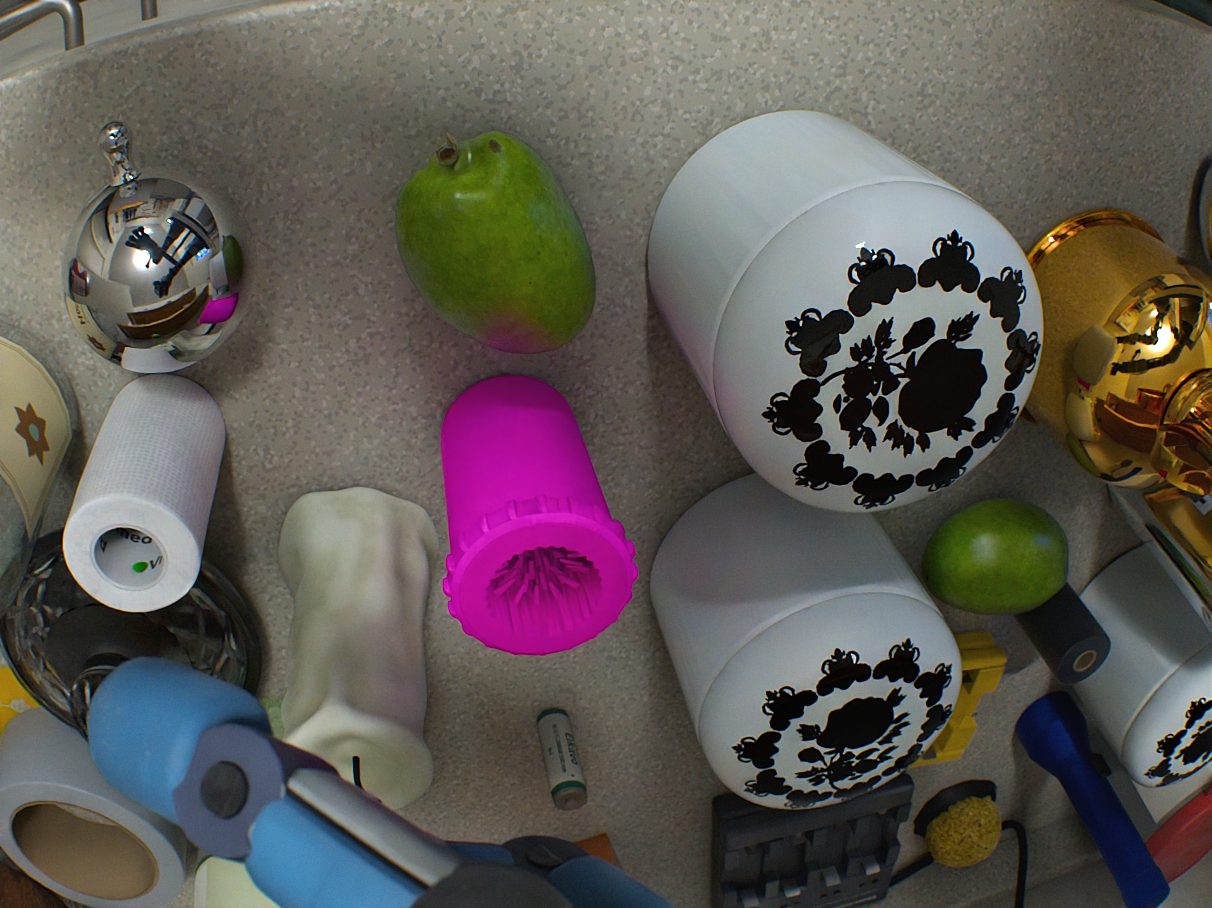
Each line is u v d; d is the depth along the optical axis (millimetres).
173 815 94
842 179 256
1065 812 607
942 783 545
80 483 279
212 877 333
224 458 347
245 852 87
